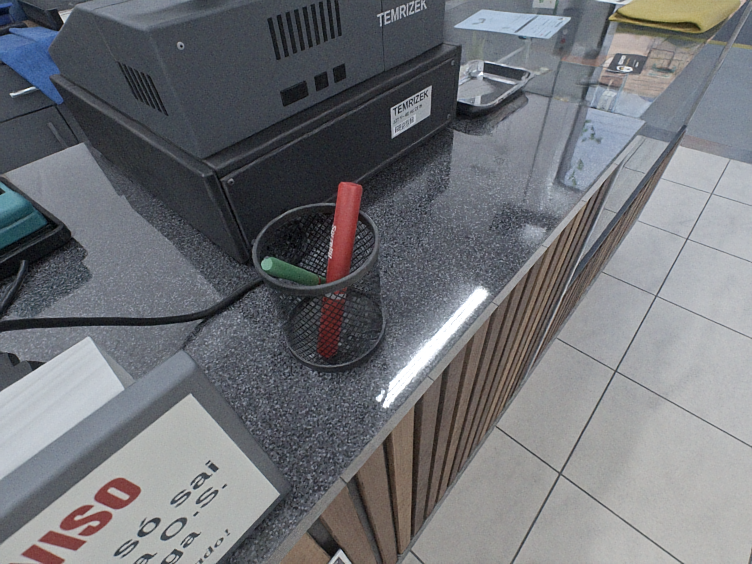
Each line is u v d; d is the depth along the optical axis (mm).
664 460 1065
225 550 208
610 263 1575
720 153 2063
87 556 132
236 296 345
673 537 947
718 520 965
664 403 1172
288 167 358
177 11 271
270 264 206
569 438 1121
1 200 379
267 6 296
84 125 507
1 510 103
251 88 317
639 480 1036
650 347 1304
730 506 983
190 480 156
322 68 360
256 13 293
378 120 420
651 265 1554
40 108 1225
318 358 298
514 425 1156
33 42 1141
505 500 1024
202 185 311
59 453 113
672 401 1175
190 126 295
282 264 214
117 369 158
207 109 298
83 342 154
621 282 1504
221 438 159
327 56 358
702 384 1205
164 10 276
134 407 121
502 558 941
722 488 1011
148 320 299
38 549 116
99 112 409
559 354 1308
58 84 471
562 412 1174
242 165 321
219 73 293
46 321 235
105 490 125
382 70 418
